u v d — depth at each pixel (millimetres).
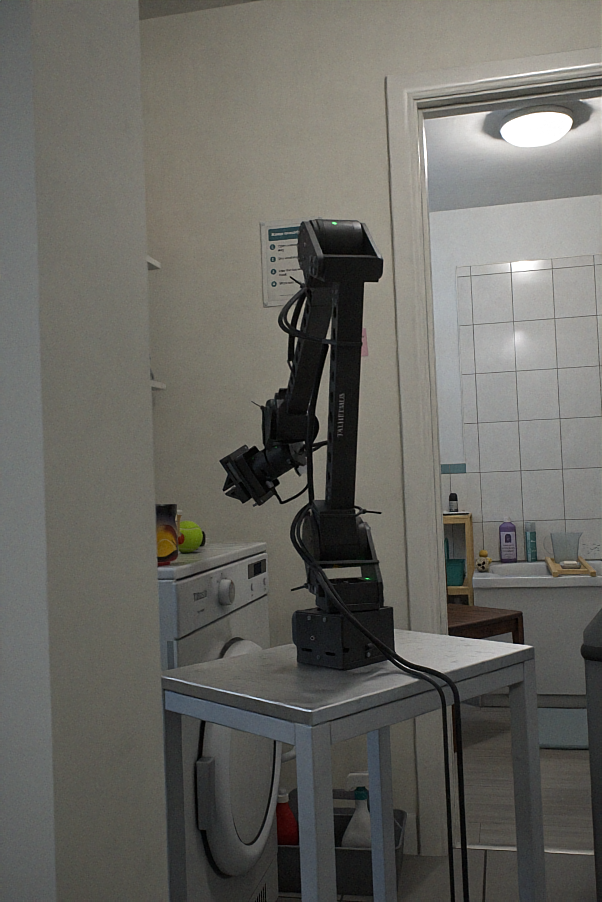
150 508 478
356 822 2132
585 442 4324
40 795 365
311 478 1185
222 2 2480
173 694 1074
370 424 2378
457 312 4475
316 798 894
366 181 2398
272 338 2444
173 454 2499
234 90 2488
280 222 2445
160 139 2533
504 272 4431
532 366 4389
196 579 1606
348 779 2146
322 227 1124
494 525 4409
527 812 1162
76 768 384
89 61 430
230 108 2489
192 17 2521
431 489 2337
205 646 1649
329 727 912
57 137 394
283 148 2452
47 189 383
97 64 439
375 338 2381
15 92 377
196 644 1602
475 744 3228
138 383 470
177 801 1093
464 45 2350
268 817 1856
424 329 2353
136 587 455
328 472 1160
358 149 2405
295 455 1518
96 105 436
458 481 4454
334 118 2422
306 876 902
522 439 4390
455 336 4484
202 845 1583
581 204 4366
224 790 1582
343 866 2091
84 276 414
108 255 441
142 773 452
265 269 2450
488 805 2629
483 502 4424
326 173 2423
